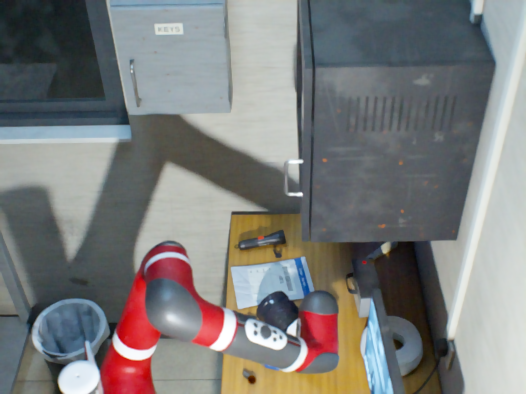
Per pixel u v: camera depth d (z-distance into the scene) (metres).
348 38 1.523
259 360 1.578
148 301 1.480
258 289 2.227
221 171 2.396
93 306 2.746
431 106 1.505
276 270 2.282
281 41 2.062
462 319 1.739
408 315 2.153
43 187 2.451
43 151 2.345
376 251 2.322
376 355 1.696
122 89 2.238
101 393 1.642
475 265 1.616
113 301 2.861
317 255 2.338
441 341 1.865
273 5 1.986
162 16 1.888
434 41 1.506
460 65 1.438
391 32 1.536
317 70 1.448
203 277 2.758
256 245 2.348
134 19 1.895
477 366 1.611
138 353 1.735
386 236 1.769
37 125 2.336
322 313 1.710
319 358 1.636
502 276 1.420
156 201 2.491
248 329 1.541
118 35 1.927
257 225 2.445
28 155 2.357
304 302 1.744
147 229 2.584
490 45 1.480
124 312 1.705
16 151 2.346
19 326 2.851
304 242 2.381
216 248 2.648
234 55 2.095
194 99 2.065
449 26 1.548
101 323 2.688
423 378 1.994
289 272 2.275
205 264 2.708
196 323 1.476
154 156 2.355
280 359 1.589
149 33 1.922
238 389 1.985
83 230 2.591
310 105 1.508
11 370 2.703
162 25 1.903
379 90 1.479
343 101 1.499
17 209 2.523
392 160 1.605
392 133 1.554
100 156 2.357
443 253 1.933
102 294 2.832
